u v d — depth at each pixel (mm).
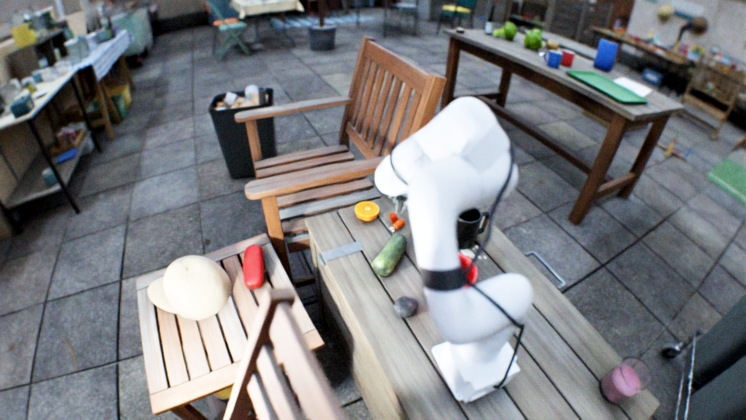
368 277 856
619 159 2474
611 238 1740
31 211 1843
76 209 1809
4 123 1278
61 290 1377
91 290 1397
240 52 4650
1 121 1310
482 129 459
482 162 445
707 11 3728
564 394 607
